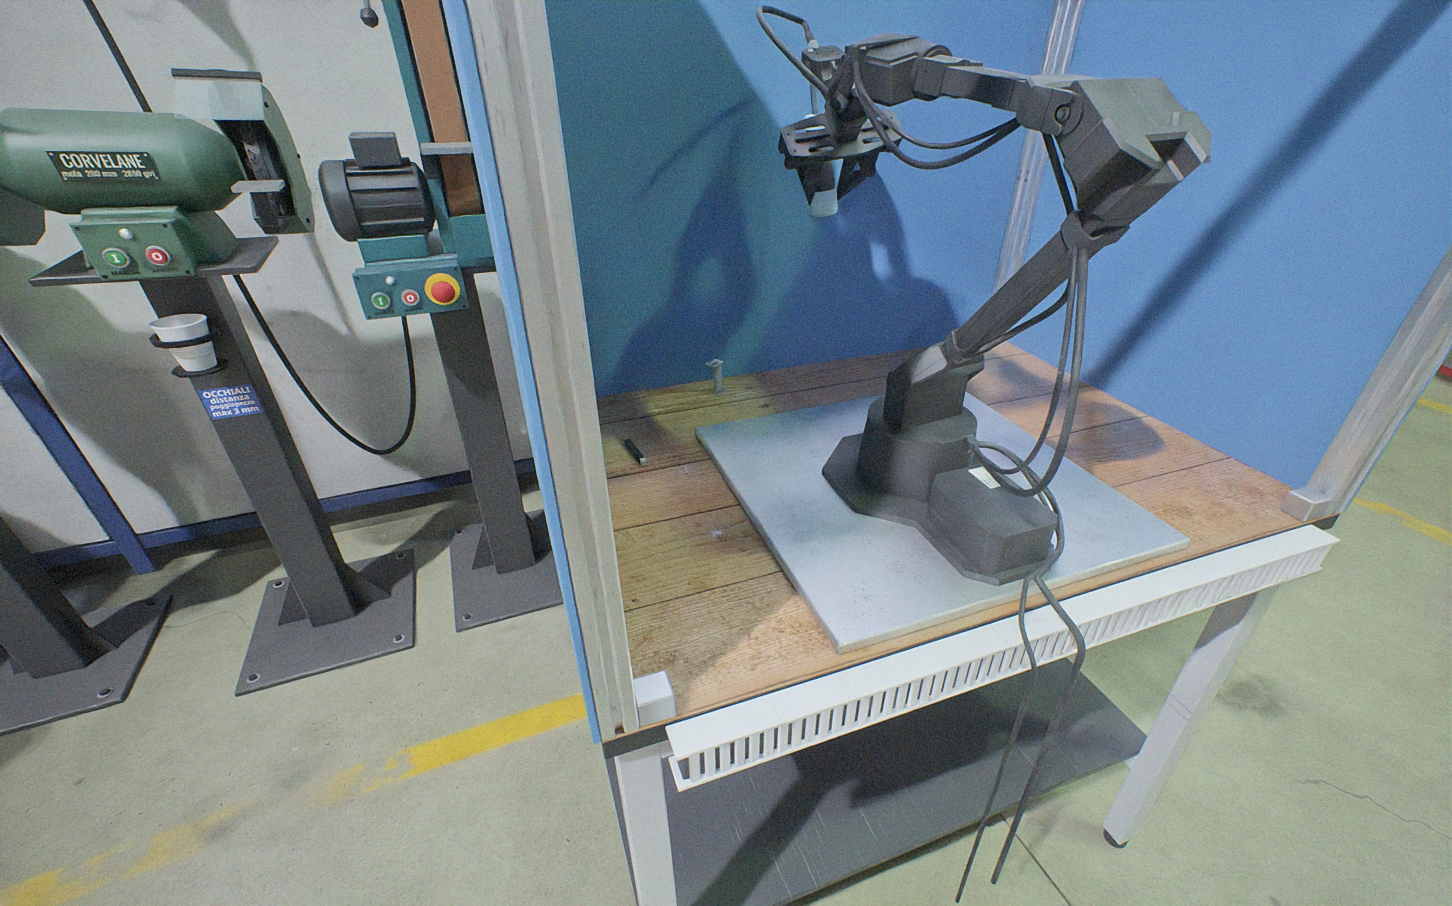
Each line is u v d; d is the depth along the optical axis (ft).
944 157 3.339
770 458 2.729
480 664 4.829
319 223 4.925
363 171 3.687
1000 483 2.017
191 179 3.464
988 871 3.631
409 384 5.743
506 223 0.985
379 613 5.199
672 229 3.026
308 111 4.596
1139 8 2.875
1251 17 2.502
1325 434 2.508
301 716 4.448
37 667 4.638
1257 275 2.621
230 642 5.003
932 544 2.247
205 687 4.655
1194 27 2.685
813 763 3.350
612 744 1.665
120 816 3.903
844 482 2.526
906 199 3.379
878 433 2.411
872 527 2.334
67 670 4.723
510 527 5.413
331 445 5.733
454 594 5.388
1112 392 3.344
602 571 1.378
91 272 3.437
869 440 2.473
